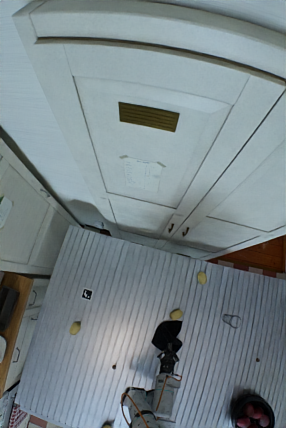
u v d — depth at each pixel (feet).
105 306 3.847
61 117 1.692
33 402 3.080
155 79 1.082
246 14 0.805
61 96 1.362
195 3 0.831
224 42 0.817
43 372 3.312
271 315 3.744
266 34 0.783
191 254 5.933
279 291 3.916
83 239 4.258
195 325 3.705
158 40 0.900
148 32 0.869
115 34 0.911
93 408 3.110
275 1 0.690
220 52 0.873
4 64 1.446
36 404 3.070
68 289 3.900
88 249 4.188
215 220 2.935
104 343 3.567
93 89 1.258
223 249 4.506
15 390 3.743
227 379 3.319
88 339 3.585
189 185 2.219
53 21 0.871
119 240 4.267
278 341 3.549
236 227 2.976
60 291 3.881
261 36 0.767
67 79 1.200
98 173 2.458
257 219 2.517
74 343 3.578
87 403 3.141
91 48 0.959
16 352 3.828
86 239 4.259
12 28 1.115
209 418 3.045
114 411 3.103
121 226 4.768
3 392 3.356
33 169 3.626
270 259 7.075
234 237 3.462
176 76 1.028
